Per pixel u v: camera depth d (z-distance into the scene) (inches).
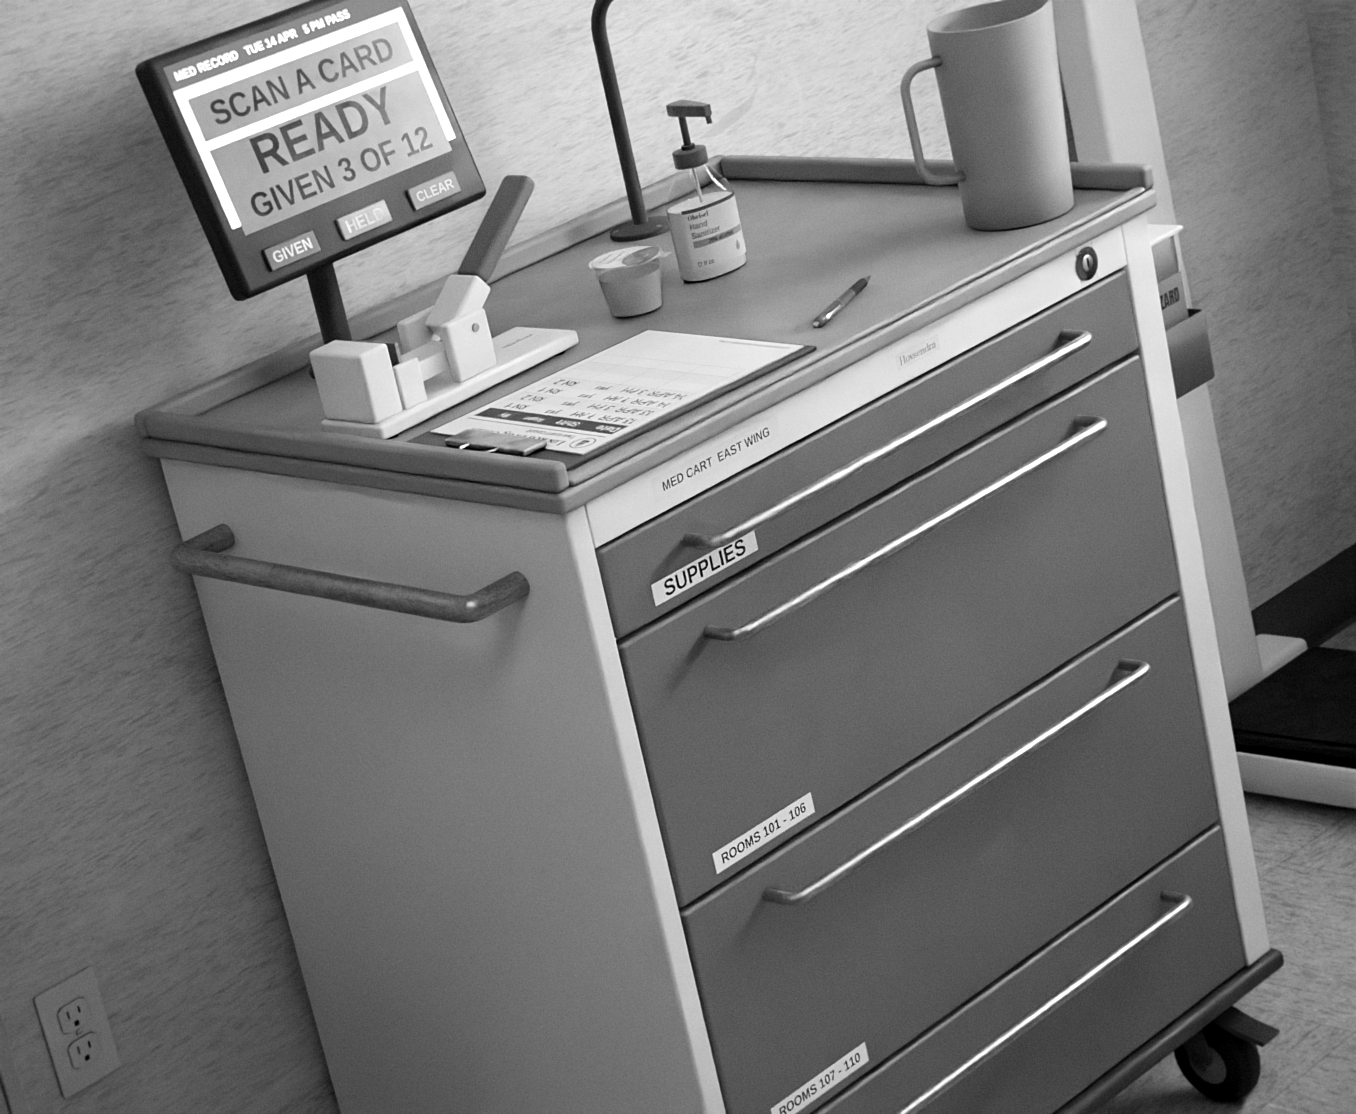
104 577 126.69
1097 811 129.68
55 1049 127.21
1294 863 158.21
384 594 112.99
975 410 122.23
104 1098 129.30
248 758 129.00
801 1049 119.33
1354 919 151.92
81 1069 128.14
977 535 123.05
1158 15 166.78
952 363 121.15
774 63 148.55
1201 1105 139.69
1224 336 173.34
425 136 125.86
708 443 112.91
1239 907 136.75
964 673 123.37
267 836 130.27
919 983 123.43
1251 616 170.63
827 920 119.58
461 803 119.63
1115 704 129.76
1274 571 178.53
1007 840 126.09
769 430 114.87
